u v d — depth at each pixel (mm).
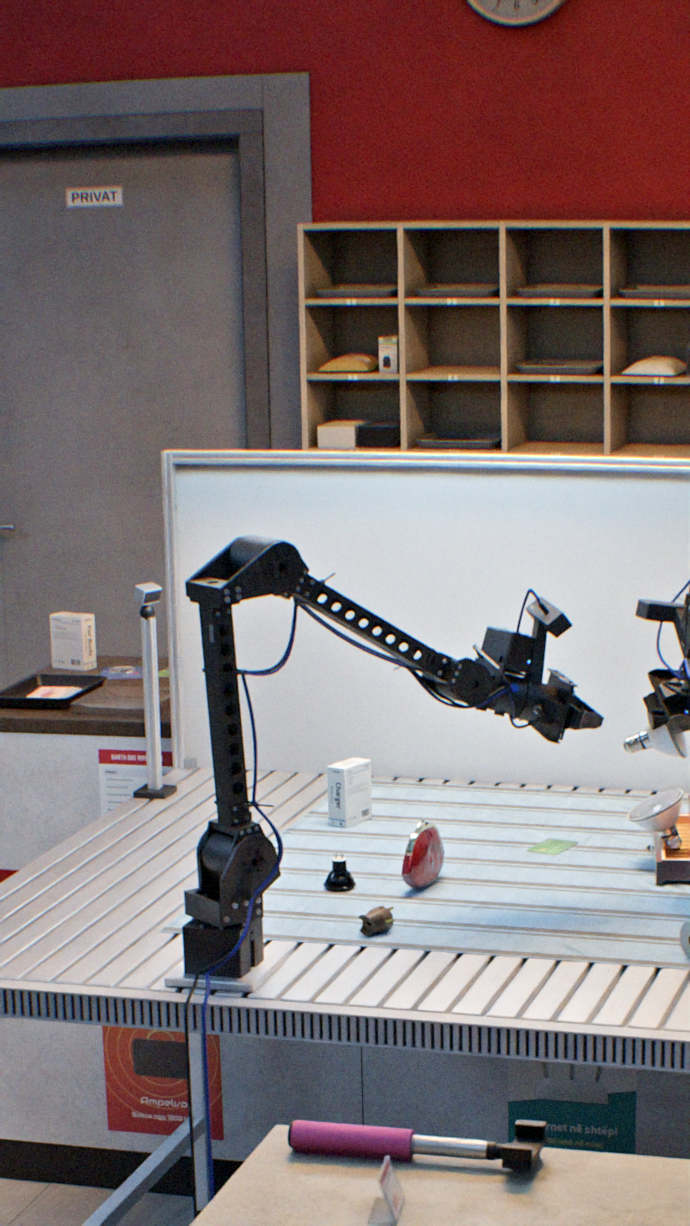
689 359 5766
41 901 3788
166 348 6407
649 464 4167
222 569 3307
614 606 4279
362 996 3339
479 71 5868
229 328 6346
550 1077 4658
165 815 4260
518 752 4411
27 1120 4986
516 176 5931
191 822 4212
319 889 3816
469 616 4355
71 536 6644
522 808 4257
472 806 4275
